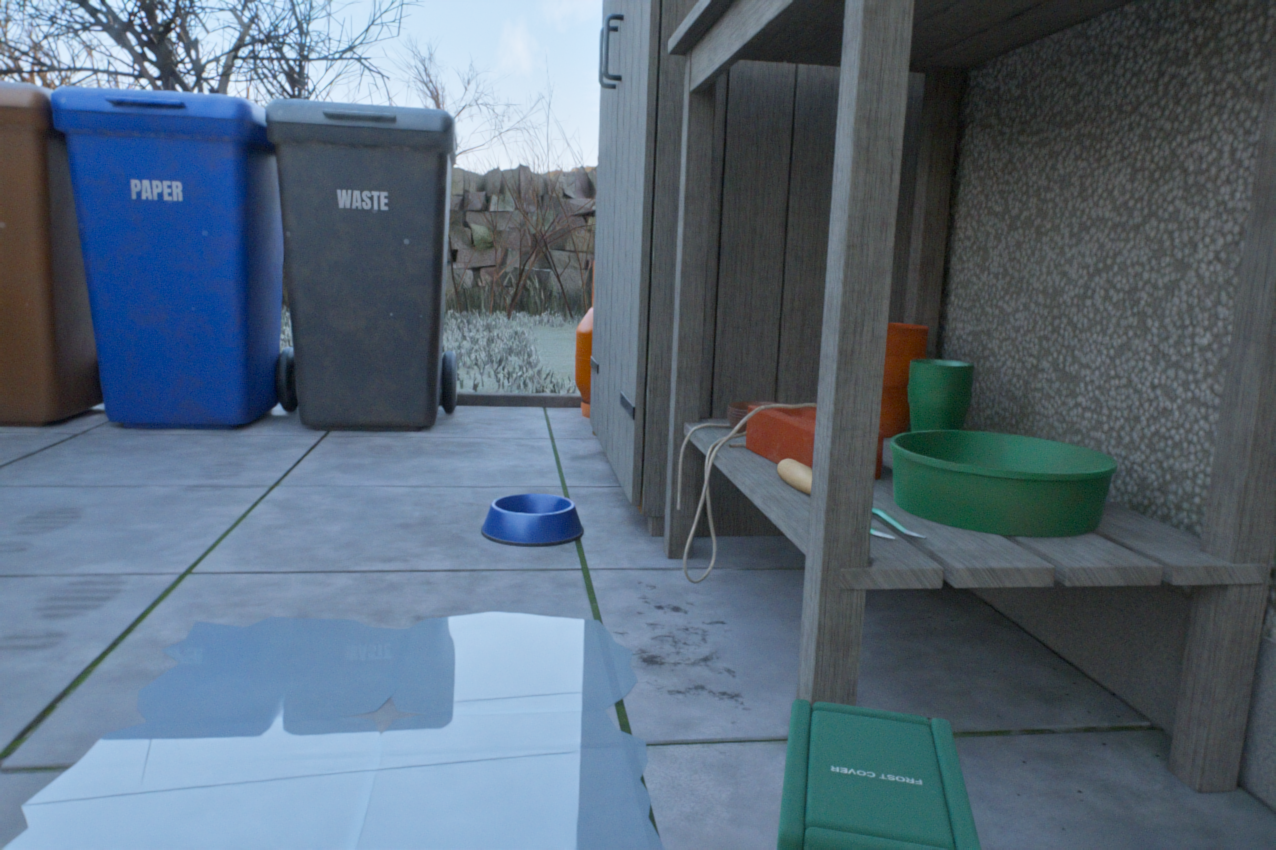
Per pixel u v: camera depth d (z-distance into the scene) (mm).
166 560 1503
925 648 1270
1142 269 1119
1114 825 876
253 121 2389
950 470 971
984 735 1042
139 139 2348
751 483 1145
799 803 606
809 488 1072
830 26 1305
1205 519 927
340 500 1899
